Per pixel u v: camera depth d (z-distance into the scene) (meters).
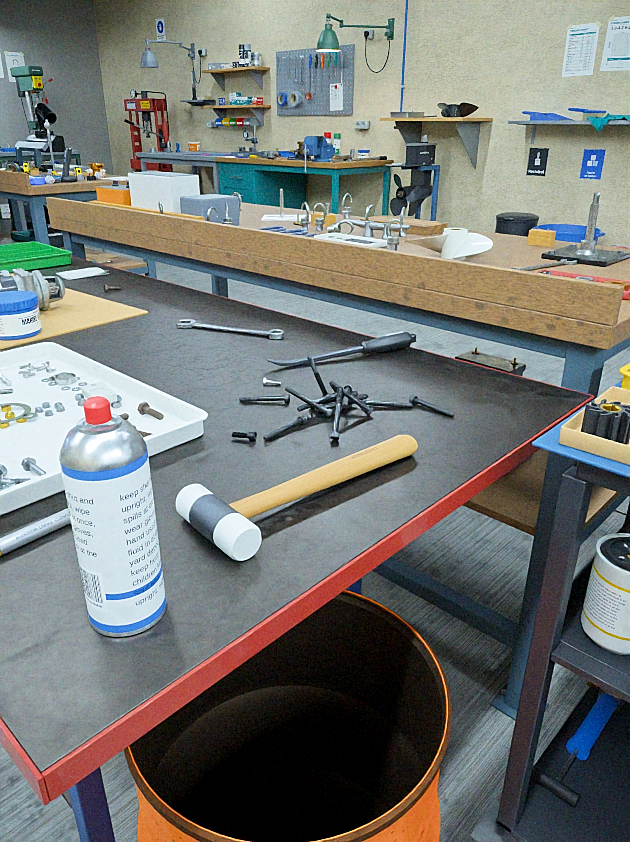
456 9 4.723
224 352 1.194
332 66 5.597
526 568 1.892
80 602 0.572
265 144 6.449
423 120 4.719
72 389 1.013
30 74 6.882
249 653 0.545
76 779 0.443
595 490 1.443
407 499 0.729
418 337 3.925
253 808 1.102
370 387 1.037
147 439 0.799
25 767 0.433
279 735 1.045
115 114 8.048
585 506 0.775
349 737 1.017
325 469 0.738
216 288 2.707
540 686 0.890
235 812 1.082
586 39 4.201
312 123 5.960
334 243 1.339
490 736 1.374
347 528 0.677
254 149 5.906
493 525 2.094
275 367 1.121
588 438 0.718
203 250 1.650
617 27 4.061
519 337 1.148
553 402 0.982
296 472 0.785
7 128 7.411
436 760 0.664
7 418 0.914
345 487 0.753
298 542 0.654
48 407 0.951
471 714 1.425
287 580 0.600
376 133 5.518
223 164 5.909
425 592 1.515
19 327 1.240
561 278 1.034
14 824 1.201
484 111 4.813
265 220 2.078
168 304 1.508
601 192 4.424
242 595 0.581
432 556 1.944
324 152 5.156
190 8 6.587
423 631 1.657
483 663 1.559
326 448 0.843
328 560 0.627
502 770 1.302
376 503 0.721
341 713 1.003
